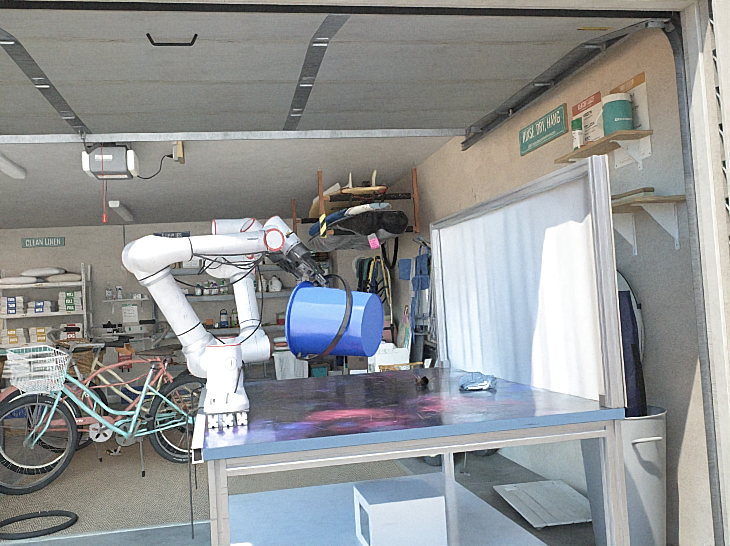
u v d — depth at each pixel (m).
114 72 3.164
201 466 5.326
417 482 2.788
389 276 7.767
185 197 7.979
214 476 1.902
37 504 4.495
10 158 5.616
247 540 2.816
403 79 3.511
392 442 2.003
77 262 9.829
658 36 3.065
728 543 2.468
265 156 6.104
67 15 2.343
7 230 9.693
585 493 3.917
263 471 1.928
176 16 2.399
